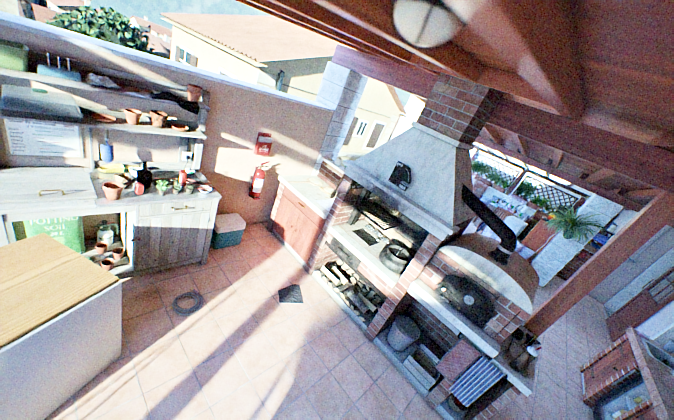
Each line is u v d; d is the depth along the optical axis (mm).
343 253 2883
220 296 2649
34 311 1280
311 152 3896
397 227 3201
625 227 2077
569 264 6523
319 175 4001
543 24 564
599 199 5040
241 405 1928
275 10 1939
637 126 2079
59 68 1666
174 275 2665
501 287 2028
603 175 3920
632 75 960
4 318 1214
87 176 2056
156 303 2351
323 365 2418
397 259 2663
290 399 2079
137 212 2106
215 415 1825
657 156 1889
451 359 2163
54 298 1361
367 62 3376
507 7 422
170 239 2451
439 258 2321
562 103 1351
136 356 1954
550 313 2405
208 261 2982
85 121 1872
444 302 2283
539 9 507
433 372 2593
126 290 2354
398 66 3106
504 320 2031
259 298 2799
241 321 2498
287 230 3605
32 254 1515
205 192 2457
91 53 1847
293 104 3210
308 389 2192
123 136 2244
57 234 2122
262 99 2902
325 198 3434
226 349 2229
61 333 1363
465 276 2184
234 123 2842
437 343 3038
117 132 2200
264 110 2994
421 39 824
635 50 733
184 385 1908
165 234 2385
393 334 2731
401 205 2406
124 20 12163
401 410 2322
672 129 1820
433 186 2315
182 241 2553
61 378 1502
